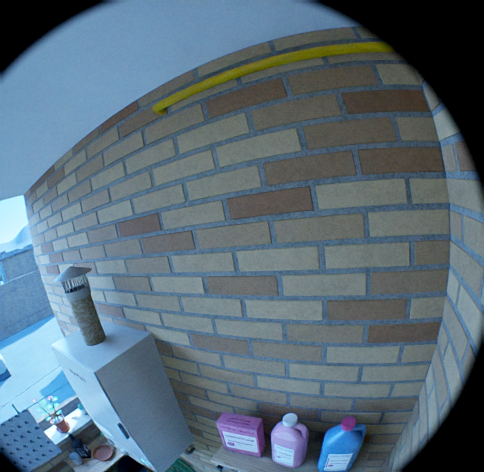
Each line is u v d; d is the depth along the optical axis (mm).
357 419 600
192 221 707
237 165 592
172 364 970
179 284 805
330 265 544
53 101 485
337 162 465
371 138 405
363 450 585
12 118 450
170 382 1026
